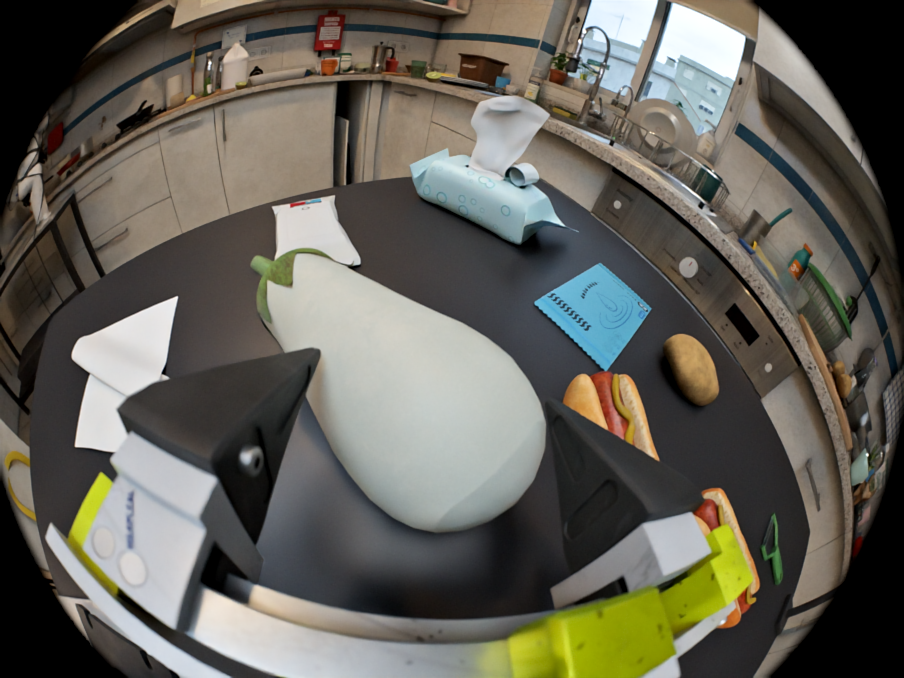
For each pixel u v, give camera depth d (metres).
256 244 0.253
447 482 0.074
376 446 0.078
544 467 0.176
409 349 0.087
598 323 0.265
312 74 1.106
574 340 0.248
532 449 0.084
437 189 0.323
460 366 0.085
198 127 0.722
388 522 0.141
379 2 0.822
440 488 0.074
